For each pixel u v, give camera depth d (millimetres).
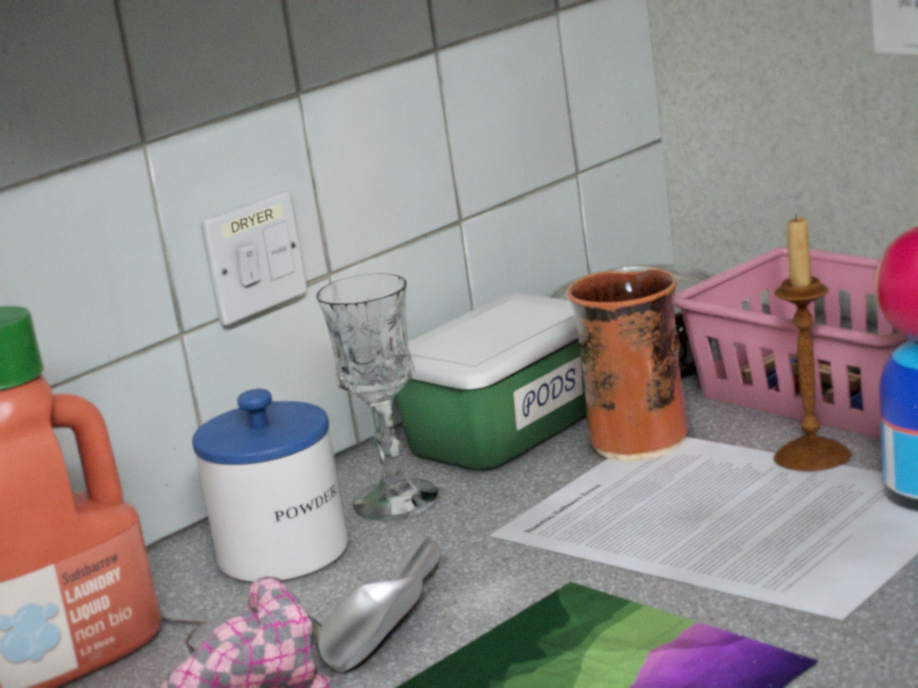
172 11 1419
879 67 1629
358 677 1238
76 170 1381
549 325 1566
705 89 1776
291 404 1432
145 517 1471
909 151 1636
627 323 1460
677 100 1805
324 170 1545
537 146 1715
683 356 1651
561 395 1566
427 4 1597
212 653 1155
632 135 1804
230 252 1477
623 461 1505
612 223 1802
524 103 1695
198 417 1495
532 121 1706
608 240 1802
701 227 1837
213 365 1495
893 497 1364
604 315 1460
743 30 1721
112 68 1390
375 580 1369
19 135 1344
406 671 1237
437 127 1626
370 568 1389
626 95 1789
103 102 1388
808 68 1683
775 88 1717
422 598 1332
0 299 1353
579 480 1483
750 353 1546
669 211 1860
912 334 1315
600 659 1215
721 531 1364
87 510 1280
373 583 1320
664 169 1844
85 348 1409
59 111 1364
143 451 1460
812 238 1744
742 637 1216
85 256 1397
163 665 1291
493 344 1541
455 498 1485
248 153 1488
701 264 1853
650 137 1822
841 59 1655
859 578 1268
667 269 1746
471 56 1641
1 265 1349
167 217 1443
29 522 1240
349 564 1400
